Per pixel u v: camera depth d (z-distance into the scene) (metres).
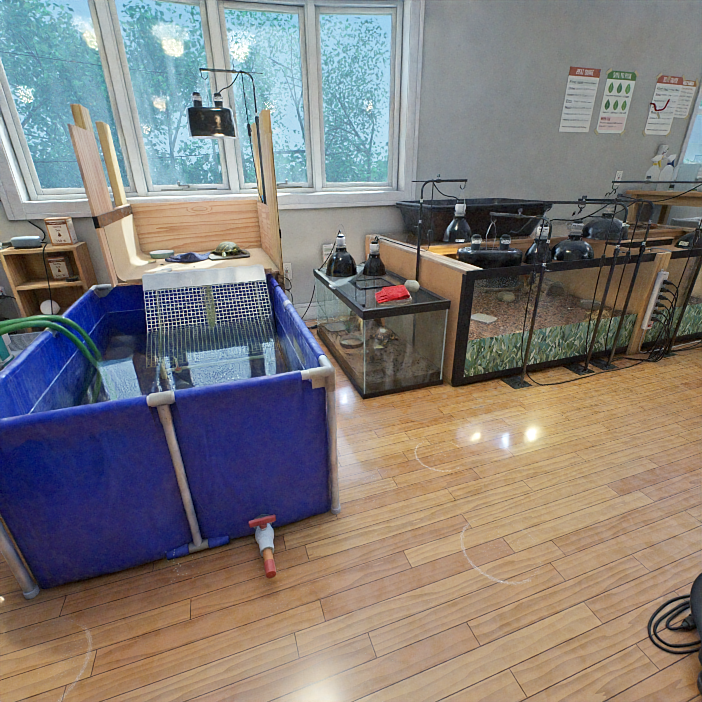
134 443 0.936
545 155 3.041
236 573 1.050
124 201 2.177
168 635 0.908
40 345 1.216
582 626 0.914
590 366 2.152
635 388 1.925
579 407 1.775
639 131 3.240
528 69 2.732
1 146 1.987
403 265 2.285
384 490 1.322
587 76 2.895
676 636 0.891
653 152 3.373
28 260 2.199
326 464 1.165
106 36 2.133
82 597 0.993
